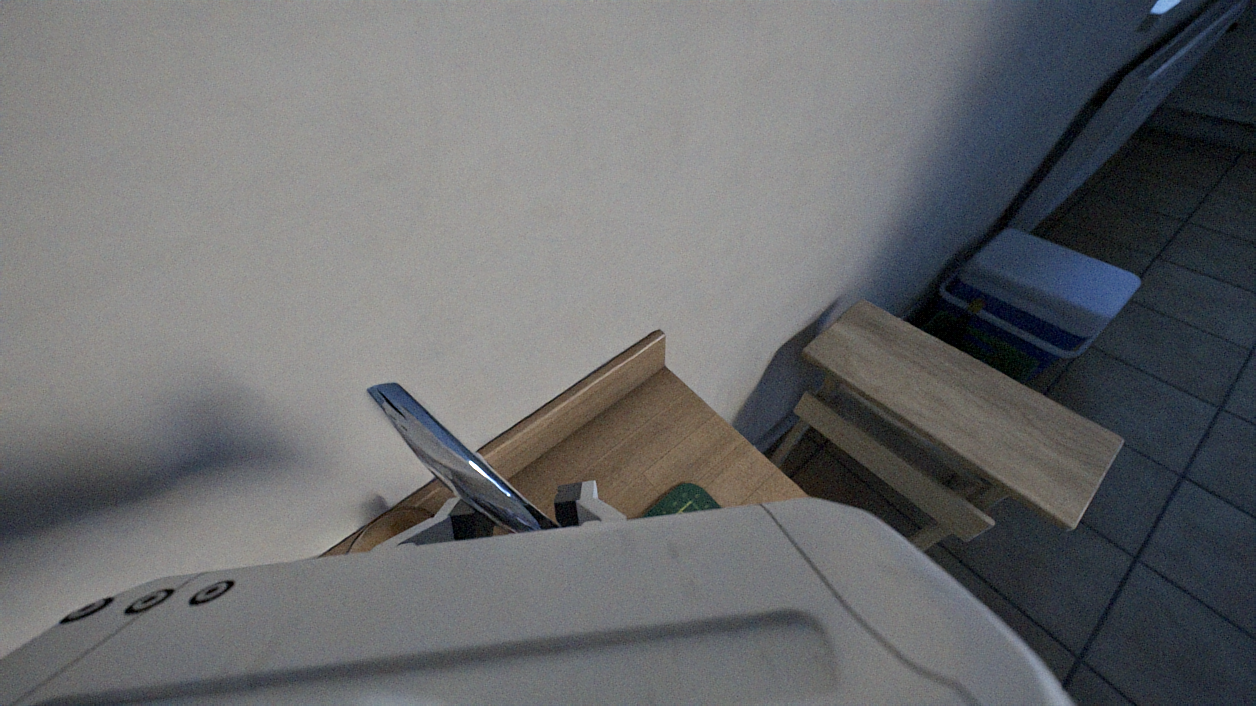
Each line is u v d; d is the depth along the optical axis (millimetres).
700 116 290
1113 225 1803
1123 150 2132
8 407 159
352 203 189
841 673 60
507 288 277
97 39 122
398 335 247
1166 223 1780
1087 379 1370
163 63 132
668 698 62
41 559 200
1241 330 1428
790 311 674
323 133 168
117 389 177
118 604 99
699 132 299
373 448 290
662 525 103
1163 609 988
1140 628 971
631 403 448
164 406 192
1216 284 1557
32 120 124
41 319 150
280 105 155
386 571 99
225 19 135
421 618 82
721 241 409
